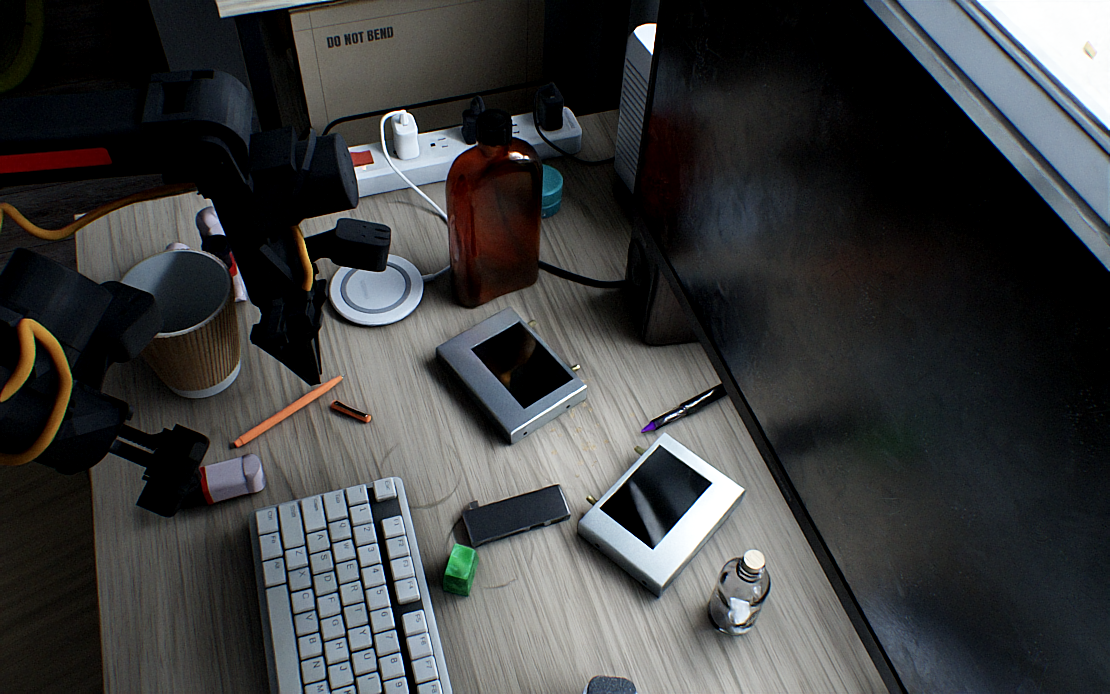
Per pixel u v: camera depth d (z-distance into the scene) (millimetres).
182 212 1082
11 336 574
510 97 1414
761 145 580
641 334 969
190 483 681
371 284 1013
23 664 876
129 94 747
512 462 898
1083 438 385
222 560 833
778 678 782
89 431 646
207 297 934
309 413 925
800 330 586
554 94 1104
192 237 1060
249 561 833
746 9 560
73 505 973
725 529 861
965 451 459
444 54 1323
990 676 482
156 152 747
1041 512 418
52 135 723
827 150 513
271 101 1180
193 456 684
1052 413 398
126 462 889
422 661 752
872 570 570
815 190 533
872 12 452
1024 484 425
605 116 1198
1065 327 380
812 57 506
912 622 541
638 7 1284
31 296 591
